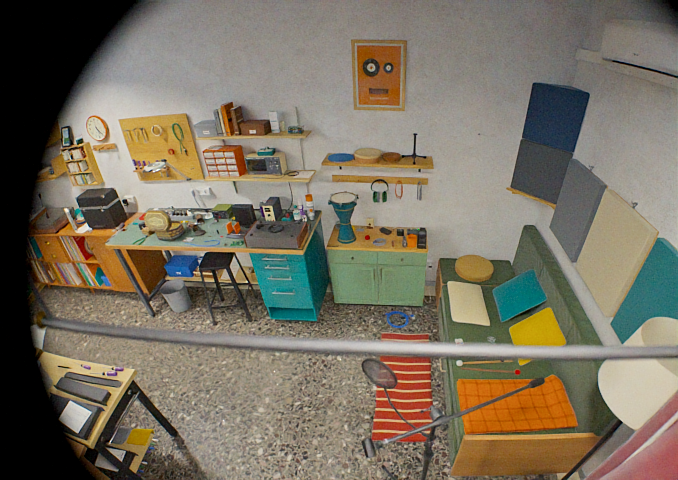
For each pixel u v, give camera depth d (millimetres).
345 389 2566
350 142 2688
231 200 3028
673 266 1342
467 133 2623
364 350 475
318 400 2480
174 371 2605
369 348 475
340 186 2928
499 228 3156
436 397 2533
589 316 2124
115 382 1679
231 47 2242
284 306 2929
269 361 2750
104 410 1525
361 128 2618
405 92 2446
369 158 2534
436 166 2798
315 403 2459
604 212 1900
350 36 2214
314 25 2168
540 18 2098
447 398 2366
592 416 1768
